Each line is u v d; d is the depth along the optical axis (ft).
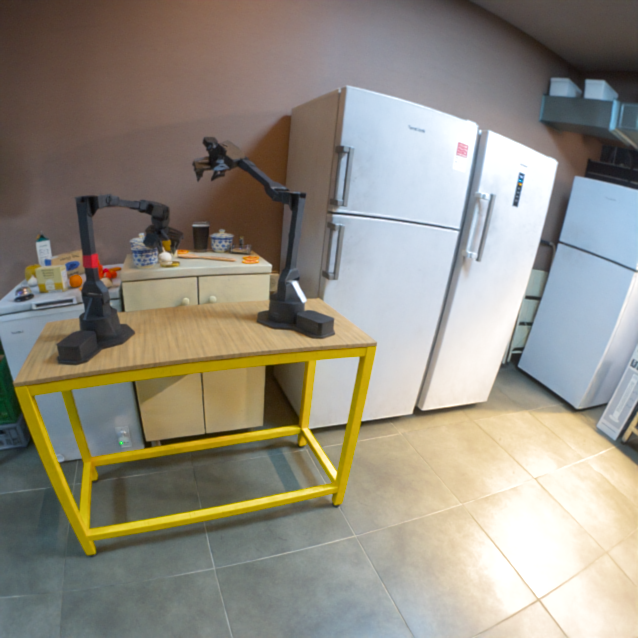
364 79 5.256
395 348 6.345
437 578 4.552
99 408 5.383
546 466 6.656
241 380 5.870
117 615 3.758
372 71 5.180
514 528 5.306
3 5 2.523
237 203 6.118
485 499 5.823
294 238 3.691
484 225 5.281
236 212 6.213
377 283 5.487
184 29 3.927
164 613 3.880
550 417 8.283
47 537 4.461
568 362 8.572
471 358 7.182
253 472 5.989
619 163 6.991
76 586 3.959
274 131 5.506
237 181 5.875
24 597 3.674
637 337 7.818
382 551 4.893
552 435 7.613
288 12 4.143
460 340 6.792
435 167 4.594
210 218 6.128
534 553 4.893
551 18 3.950
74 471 5.566
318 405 6.518
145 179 5.337
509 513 5.573
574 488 6.146
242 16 4.024
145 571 4.305
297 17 4.238
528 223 5.672
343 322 4.411
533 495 5.949
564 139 6.931
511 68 5.519
